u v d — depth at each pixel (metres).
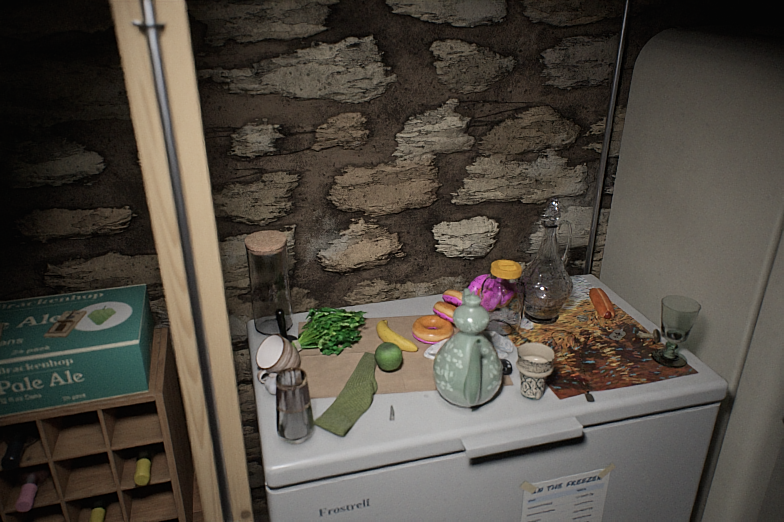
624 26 1.734
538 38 1.763
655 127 1.729
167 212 0.940
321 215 1.806
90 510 1.509
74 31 1.454
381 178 1.786
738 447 1.576
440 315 1.598
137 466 1.406
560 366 1.492
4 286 1.661
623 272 1.947
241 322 1.859
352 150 1.750
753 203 1.441
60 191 1.599
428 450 1.283
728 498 1.634
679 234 1.686
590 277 1.912
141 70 0.852
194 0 1.497
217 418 1.087
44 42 1.448
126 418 1.457
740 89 1.444
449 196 1.893
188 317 1.019
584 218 2.036
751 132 1.424
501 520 1.440
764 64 1.406
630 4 1.713
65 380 1.284
